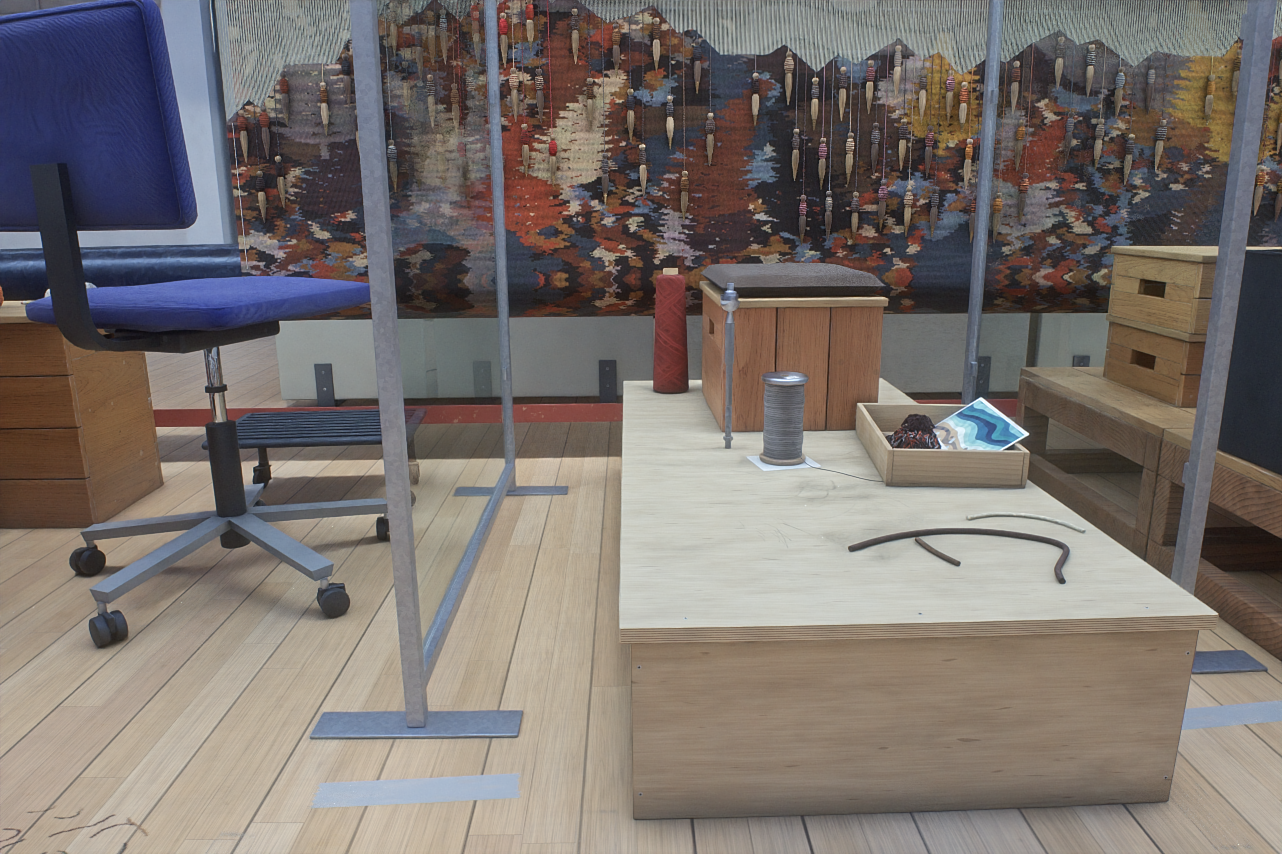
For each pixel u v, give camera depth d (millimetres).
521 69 2148
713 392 1883
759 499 1359
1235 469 1455
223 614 1547
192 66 5031
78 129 1275
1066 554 1115
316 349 3079
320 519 2020
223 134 5271
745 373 1727
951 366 3136
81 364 1925
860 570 1093
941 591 1031
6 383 1882
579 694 1291
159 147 1241
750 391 1736
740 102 2176
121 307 1406
